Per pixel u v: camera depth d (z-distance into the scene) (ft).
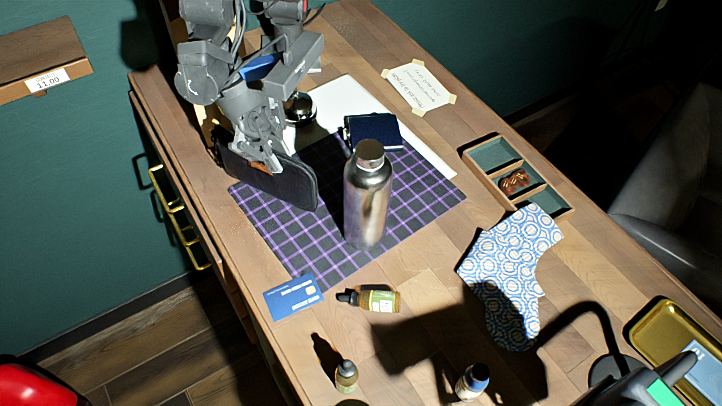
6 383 4.339
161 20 3.446
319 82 3.549
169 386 5.258
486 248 2.666
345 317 2.498
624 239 2.809
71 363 5.371
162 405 5.140
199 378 5.317
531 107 7.660
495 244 2.669
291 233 2.778
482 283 2.588
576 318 2.518
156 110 3.348
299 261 2.674
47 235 4.238
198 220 2.977
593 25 6.980
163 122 3.282
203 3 1.978
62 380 5.259
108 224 4.552
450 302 2.558
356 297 2.480
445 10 5.022
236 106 2.293
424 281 2.627
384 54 3.755
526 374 2.343
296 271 2.638
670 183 4.126
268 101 2.521
